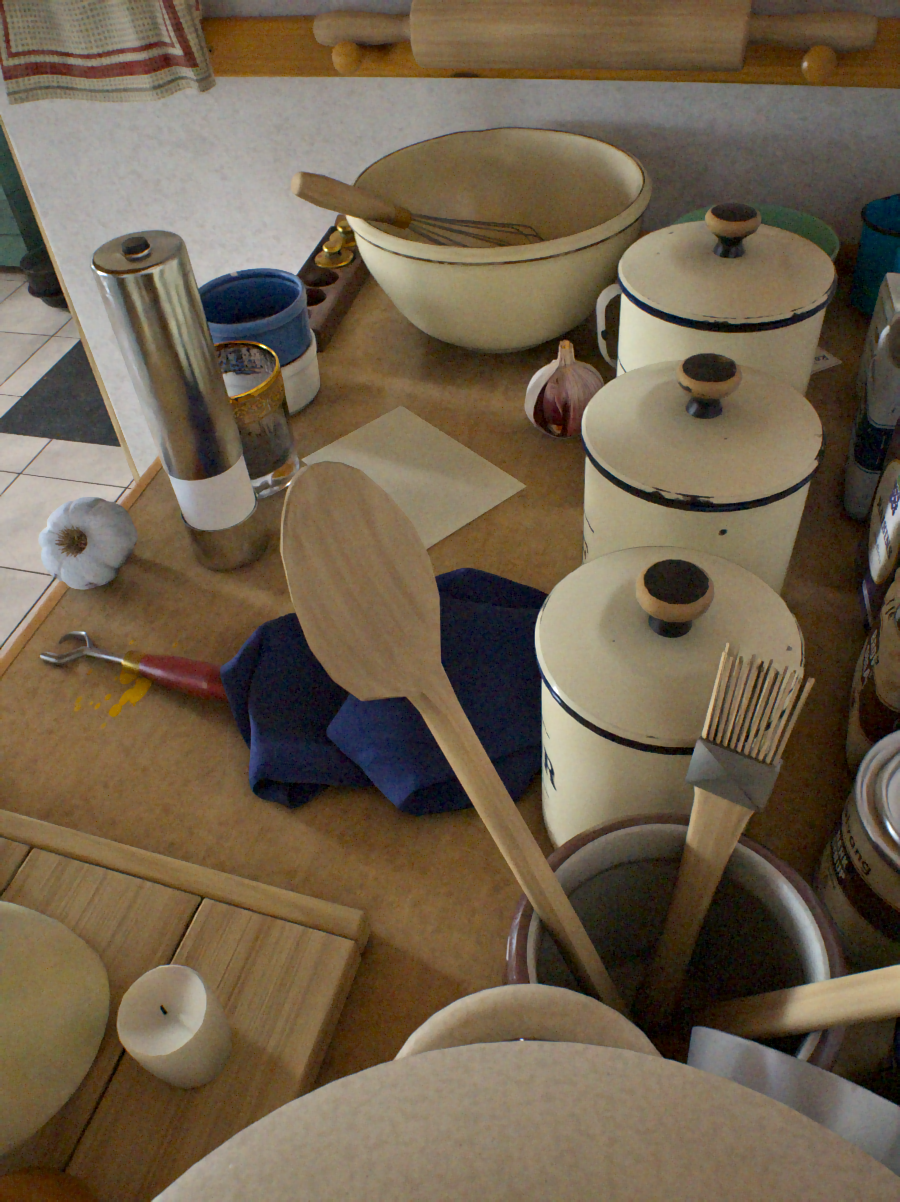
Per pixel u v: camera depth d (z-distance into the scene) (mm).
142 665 556
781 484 418
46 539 601
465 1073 170
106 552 602
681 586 357
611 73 789
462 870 466
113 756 531
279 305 762
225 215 1014
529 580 605
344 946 423
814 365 750
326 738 525
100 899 448
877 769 394
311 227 996
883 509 530
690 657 364
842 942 420
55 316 2810
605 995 361
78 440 2332
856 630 555
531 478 677
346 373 794
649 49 716
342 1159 157
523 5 726
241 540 619
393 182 816
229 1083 384
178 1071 361
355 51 768
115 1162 366
